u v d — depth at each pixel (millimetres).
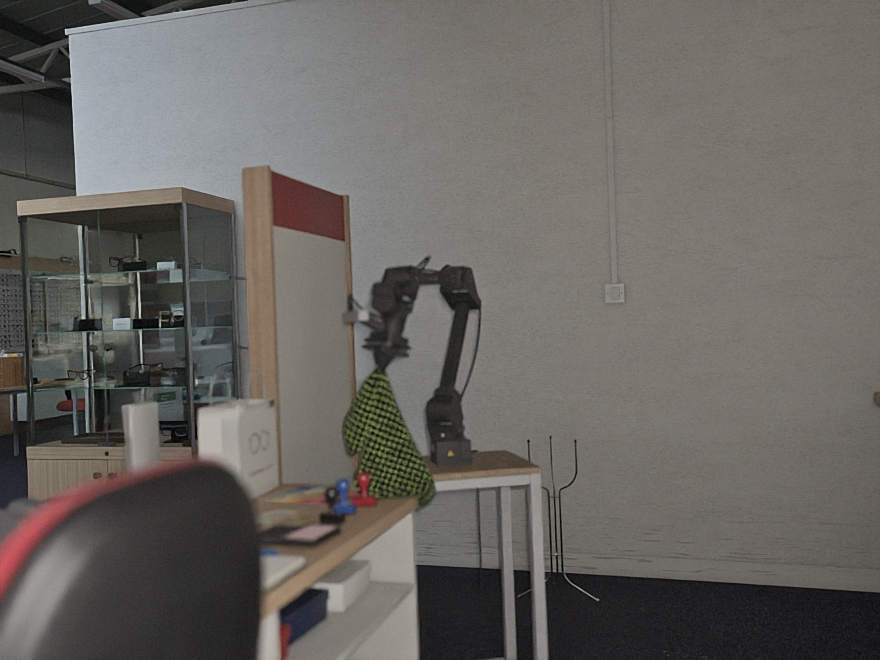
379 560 2002
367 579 1948
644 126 3552
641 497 3578
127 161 4315
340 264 2568
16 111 10330
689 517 3521
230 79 4133
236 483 806
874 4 3294
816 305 3366
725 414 3473
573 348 3653
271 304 2111
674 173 3519
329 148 3982
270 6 4062
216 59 4154
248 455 1886
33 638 600
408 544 1980
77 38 4391
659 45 3530
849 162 3325
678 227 3517
